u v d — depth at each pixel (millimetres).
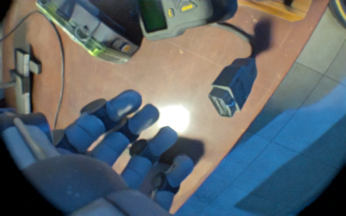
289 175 1140
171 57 239
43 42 312
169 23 172
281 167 1141
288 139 1068
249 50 206
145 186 239
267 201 1268
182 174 86
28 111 378
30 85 370
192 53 229
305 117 995
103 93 299
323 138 991
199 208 1527
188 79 241
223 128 248
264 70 207
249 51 206
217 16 132
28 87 346
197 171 287
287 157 1106
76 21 168
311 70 911
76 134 63
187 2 144
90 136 68
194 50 227
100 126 72
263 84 212
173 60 240
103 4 247
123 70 271
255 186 1256
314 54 883
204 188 1419
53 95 349
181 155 95
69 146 60
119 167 350
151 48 245
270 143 1115
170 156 295
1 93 458
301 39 184
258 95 218
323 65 882
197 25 154
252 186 1265
